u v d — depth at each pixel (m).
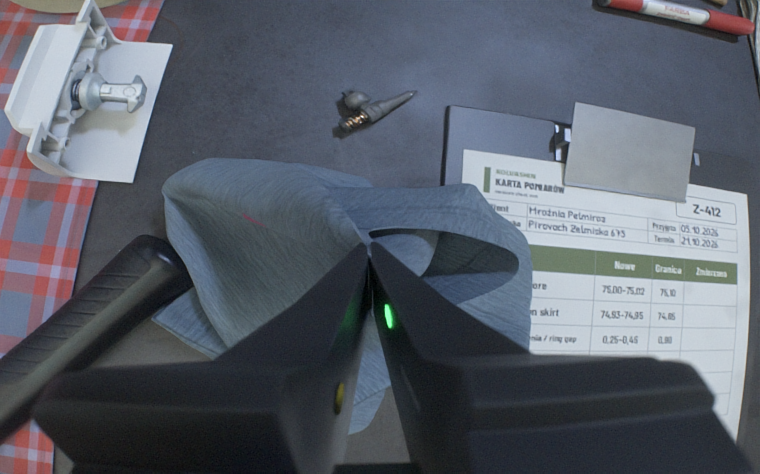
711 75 0.333
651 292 0.286
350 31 0.284
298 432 0.058
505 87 0.296
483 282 0.210
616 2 0.313
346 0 0.287
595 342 0.274
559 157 0.288
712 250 0.300
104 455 0.053
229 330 0.222
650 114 0.314
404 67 0.286
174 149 0.255
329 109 0.273
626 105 0.311
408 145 0.278
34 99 0.201
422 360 0.071
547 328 0.270
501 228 0.253
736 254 0.303
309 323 0.084
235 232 0.235
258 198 0.175
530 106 0.297
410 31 0.291
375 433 0.249
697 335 0.288
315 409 0.067
